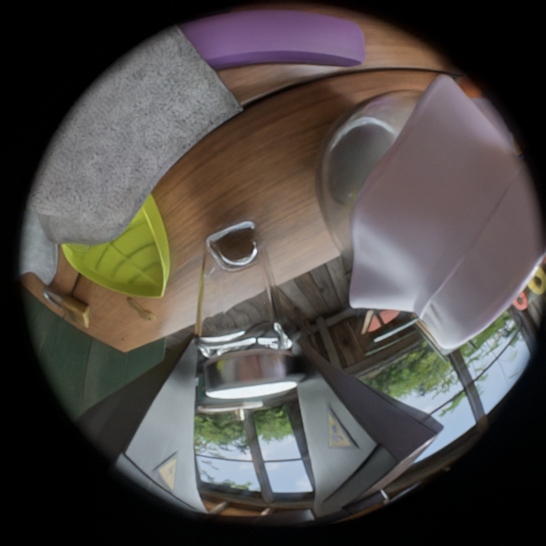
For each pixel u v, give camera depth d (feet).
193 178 0.323
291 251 0.537
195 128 0.239
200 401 4.463
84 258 0.313
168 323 0.667
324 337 5.857
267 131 0.293
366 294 0.211
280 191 0.396
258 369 0.199
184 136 0.243
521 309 2.174
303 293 5.209
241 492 3.108
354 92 0.245
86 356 1.007
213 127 0.251
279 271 0.587
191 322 0.693
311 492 2.707
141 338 0.724
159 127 0.205
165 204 0.342
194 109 0.203
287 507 1.969
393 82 0.217
